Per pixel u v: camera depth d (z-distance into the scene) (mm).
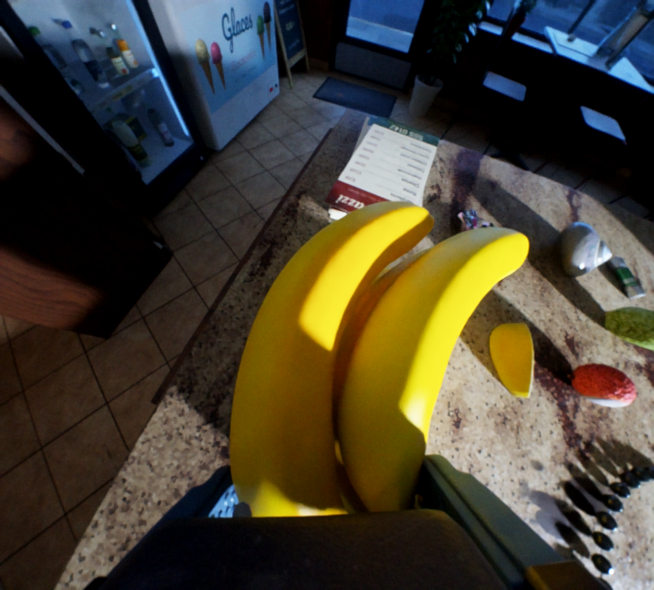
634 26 1206
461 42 1756
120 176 1044
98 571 107
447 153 295
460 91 2040
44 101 746
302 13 1939
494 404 166
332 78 2206
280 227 214
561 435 160
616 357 193
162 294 1105
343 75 2275
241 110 1537
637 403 177
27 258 620
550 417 165
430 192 257
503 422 161
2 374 881
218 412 146
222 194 1416
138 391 919
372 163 249
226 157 1565
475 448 152
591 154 2046
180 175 1329
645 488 149
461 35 1508
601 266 239
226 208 1372
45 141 563
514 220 254
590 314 210
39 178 582
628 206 1868
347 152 273
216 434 140
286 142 1700
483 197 264
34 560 664
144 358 975
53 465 782
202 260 1206
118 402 894
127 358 967
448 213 246
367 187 231
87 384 907
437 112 2147
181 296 1111
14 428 811
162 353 994
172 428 139
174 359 987
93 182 700
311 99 2005
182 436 138
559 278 224
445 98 2129
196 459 134
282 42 1749
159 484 127
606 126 1486
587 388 160
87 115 781
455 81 1990
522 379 160
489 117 2124
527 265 227
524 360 159
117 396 905
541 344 191
